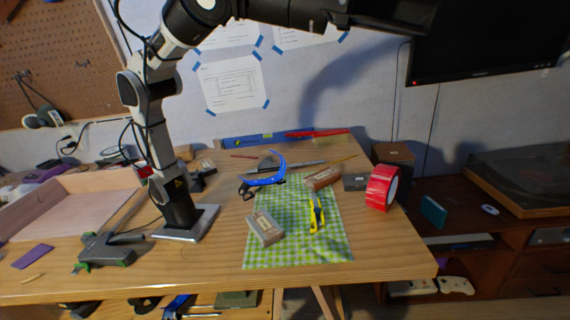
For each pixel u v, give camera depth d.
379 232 0.558
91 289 0.534
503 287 1.032
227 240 0.606
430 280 1.144
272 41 0.927
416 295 1.128
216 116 1.092
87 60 0.949
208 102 1.058
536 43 0.838
